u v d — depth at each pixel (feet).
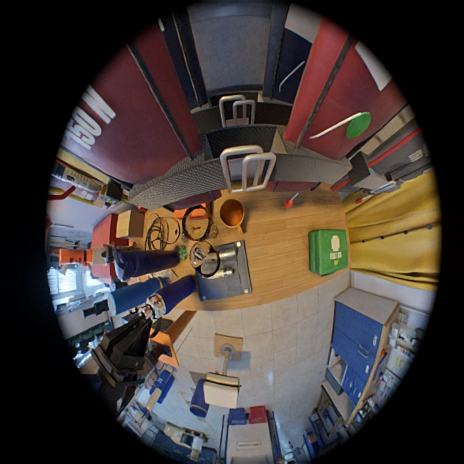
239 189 0.413
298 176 0.359
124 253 0.468
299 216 1.279
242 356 3.582
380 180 0.278
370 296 2.332
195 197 0.451
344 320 2.806
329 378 2.692
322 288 3.922
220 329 3.771
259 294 1.176
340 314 3.126
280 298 1.166
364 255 1.034
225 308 1.156
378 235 0.795
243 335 3.736
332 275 1.181
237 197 1.308
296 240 1.245
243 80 0.308
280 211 1.286
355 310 2.340
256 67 0.243
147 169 0.209
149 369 0.586
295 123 0.195
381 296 1.856
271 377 3.350
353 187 0.458
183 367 3.387
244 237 1.252
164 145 0.181
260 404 2.988
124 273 0.433
